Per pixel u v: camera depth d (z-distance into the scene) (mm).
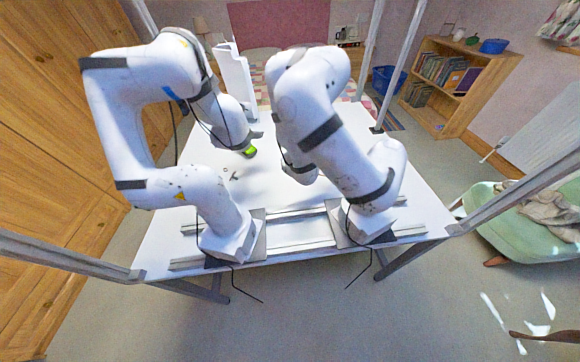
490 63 1412
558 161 320
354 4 2370
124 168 294
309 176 444
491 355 891
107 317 1090
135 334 1028
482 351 902
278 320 1032
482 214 463
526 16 1375
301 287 1134
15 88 976
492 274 1119
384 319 1007
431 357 899
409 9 2468
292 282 1156
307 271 1193
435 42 2029
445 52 2018
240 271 1218
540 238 913
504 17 1504
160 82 278
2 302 853
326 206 580
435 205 600
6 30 967
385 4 2402
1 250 284
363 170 246
